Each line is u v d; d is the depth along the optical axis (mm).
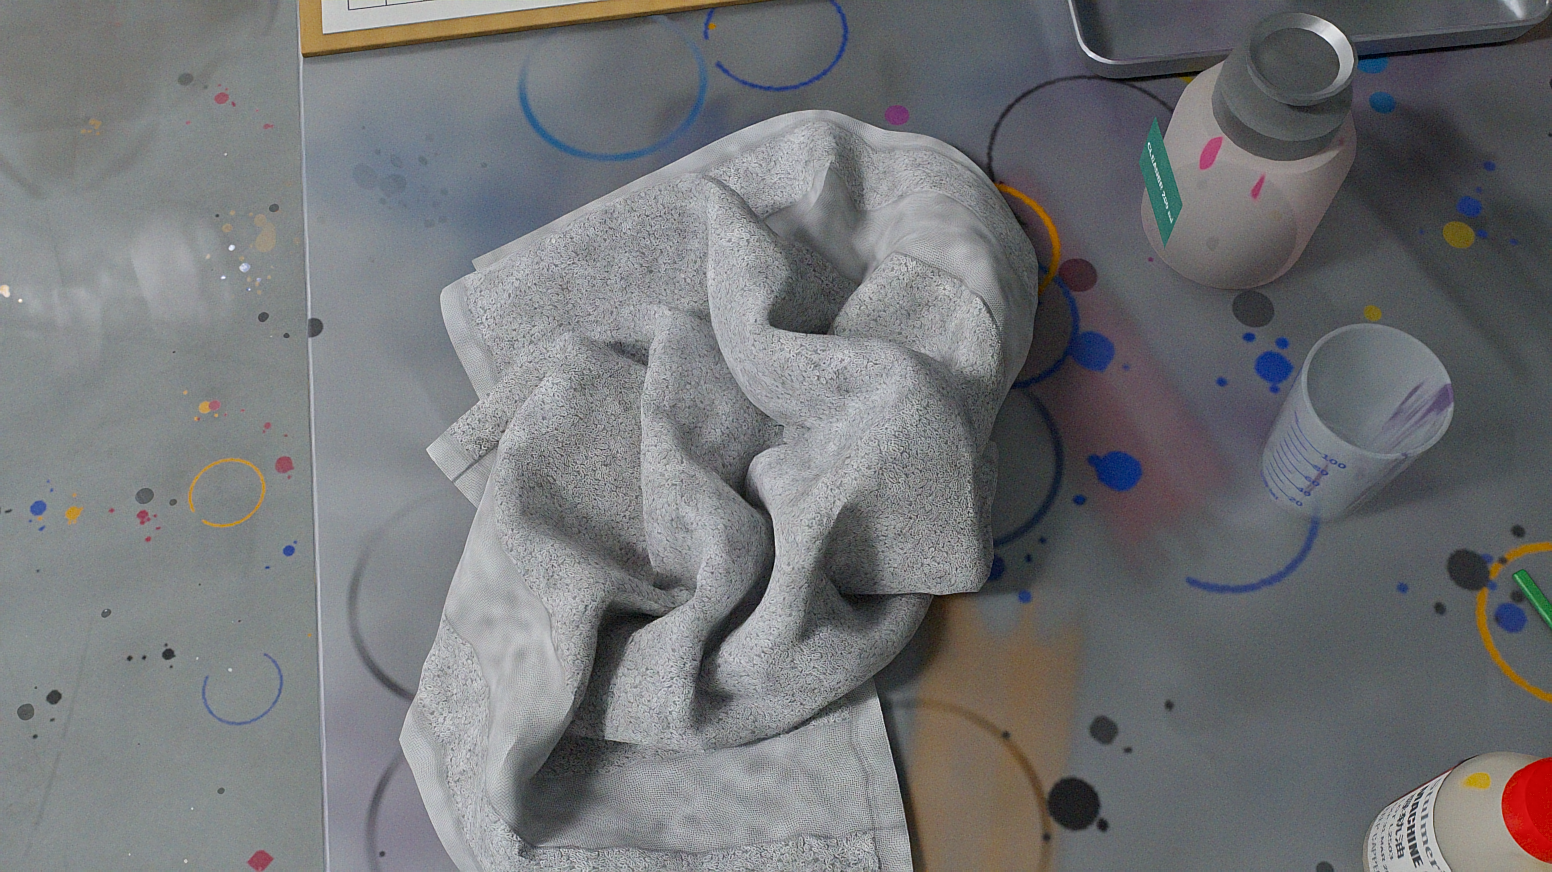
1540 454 584
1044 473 580
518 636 520
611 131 643
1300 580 563
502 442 534
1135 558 567
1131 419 590
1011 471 581
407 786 532
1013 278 575
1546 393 594
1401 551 568
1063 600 560
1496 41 655
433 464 582
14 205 1665
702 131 643
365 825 527
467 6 663
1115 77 646
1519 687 547
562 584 504
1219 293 612
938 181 597
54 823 1397
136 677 1452
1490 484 579
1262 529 571
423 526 572
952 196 587
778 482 524
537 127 644
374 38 658
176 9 1772
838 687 518
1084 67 657
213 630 1471
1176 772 535
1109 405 592
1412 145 641
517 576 511
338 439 586
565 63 658
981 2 671
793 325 557
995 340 546
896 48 661
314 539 570
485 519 521
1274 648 553
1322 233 623
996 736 540
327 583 562
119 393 1573
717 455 552
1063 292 612
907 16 668
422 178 634
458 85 653
